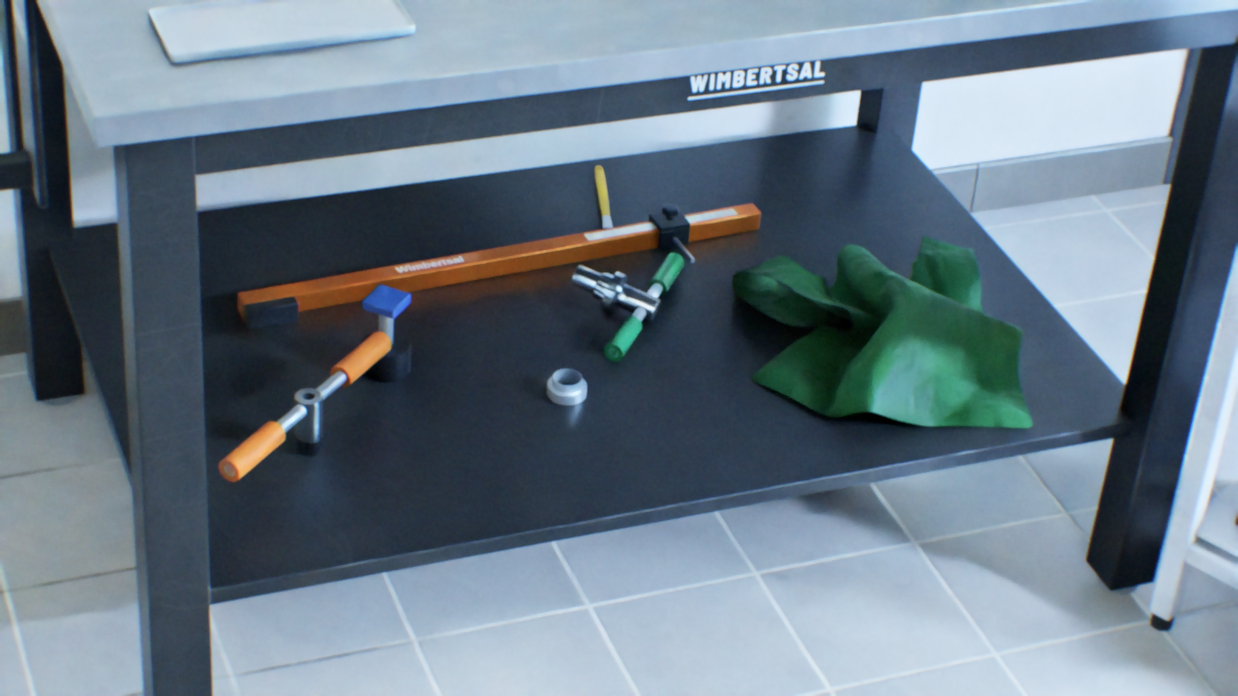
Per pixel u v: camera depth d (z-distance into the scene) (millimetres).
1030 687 2785
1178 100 3657
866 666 2795
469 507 2595
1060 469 3126
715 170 3201
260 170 3165
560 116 2261
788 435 2738
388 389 2758
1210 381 2686
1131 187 3712
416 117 2206
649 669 2767
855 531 2995
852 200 3162
